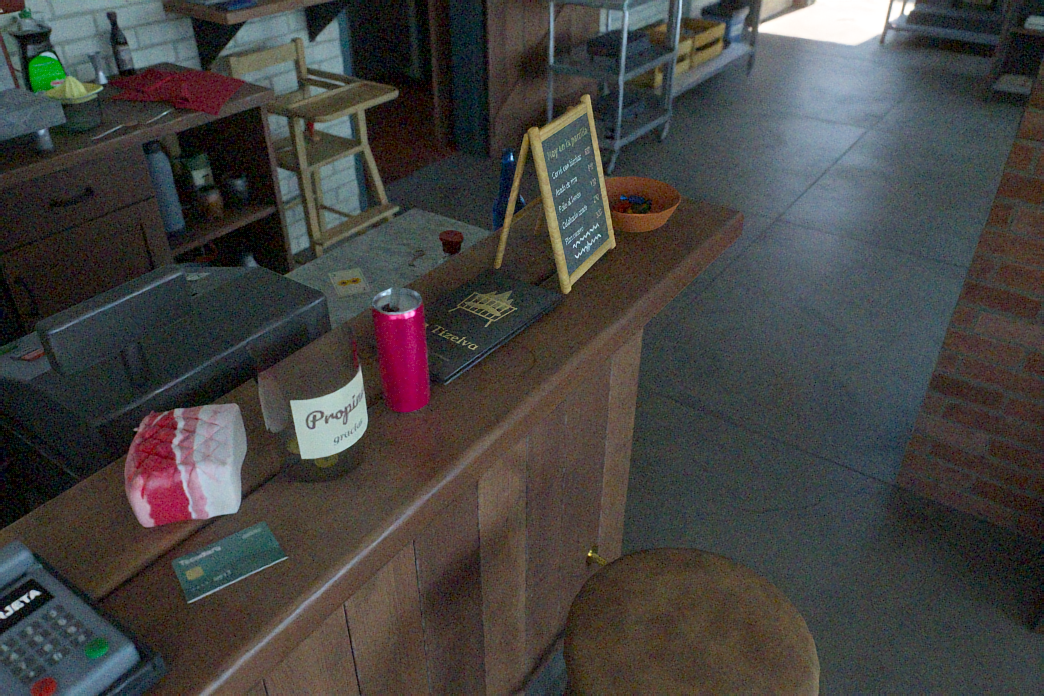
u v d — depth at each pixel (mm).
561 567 1624
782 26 6983
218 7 2593
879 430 2554
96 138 2134
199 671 635
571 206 1105
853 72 5829
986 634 1934
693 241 1244
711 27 5427
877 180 4203
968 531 2204
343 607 1039
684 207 1347
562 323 1052
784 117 5022
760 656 1036
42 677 584
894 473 2393
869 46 6427
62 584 656
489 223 3788
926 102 5261
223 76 2589
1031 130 1747
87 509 779
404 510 781
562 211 1085
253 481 813
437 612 1247
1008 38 5025
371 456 841
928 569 2096
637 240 1247
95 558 729
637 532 2203
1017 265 1888
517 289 1100
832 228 3740
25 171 1979
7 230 2013
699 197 4028
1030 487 2120
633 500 2303
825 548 2155
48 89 2293
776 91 5460
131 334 876
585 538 1684
